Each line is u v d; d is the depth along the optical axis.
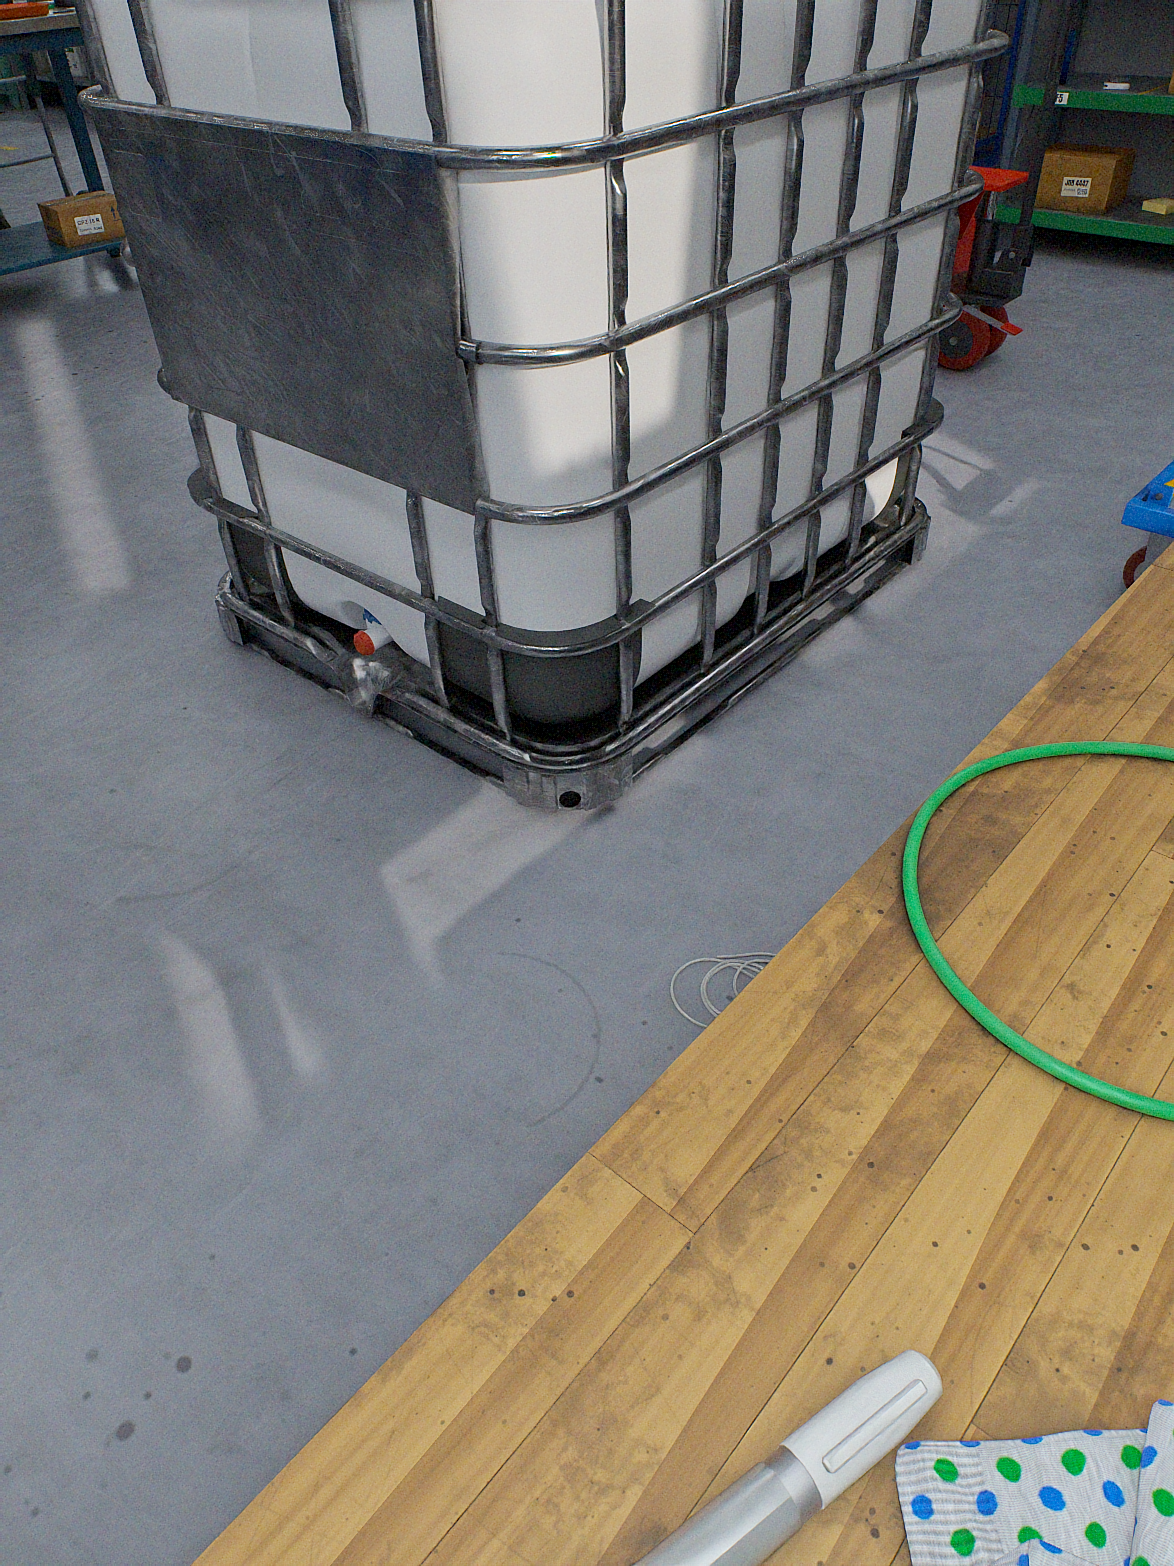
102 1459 1.077
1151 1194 0.341
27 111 8.209
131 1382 1.132
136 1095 1.404
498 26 1.152
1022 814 0.478
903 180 1.728
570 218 1.269
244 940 1.606
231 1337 1.164
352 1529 0.279
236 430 1.827
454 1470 0.288
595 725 1.822
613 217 1.285
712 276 1.504
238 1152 1.335
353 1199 1.281
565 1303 0.321
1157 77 4.012
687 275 1.451
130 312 4.086
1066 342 3.461
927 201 1.813
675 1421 0.295
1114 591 2.278
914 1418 0.284
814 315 1.727
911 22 1.616
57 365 3.646
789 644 2.167
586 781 1.733
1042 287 3.915
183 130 1.487
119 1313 1.188
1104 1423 0.291
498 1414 0.298
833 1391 0.300
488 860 1.718
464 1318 0.319
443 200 1.246
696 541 1.730
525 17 1.148
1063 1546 0.266
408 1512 0.281
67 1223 1.271
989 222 3.077
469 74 1.180
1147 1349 0.305
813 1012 0.400
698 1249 0.332
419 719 2.017
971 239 3.345
